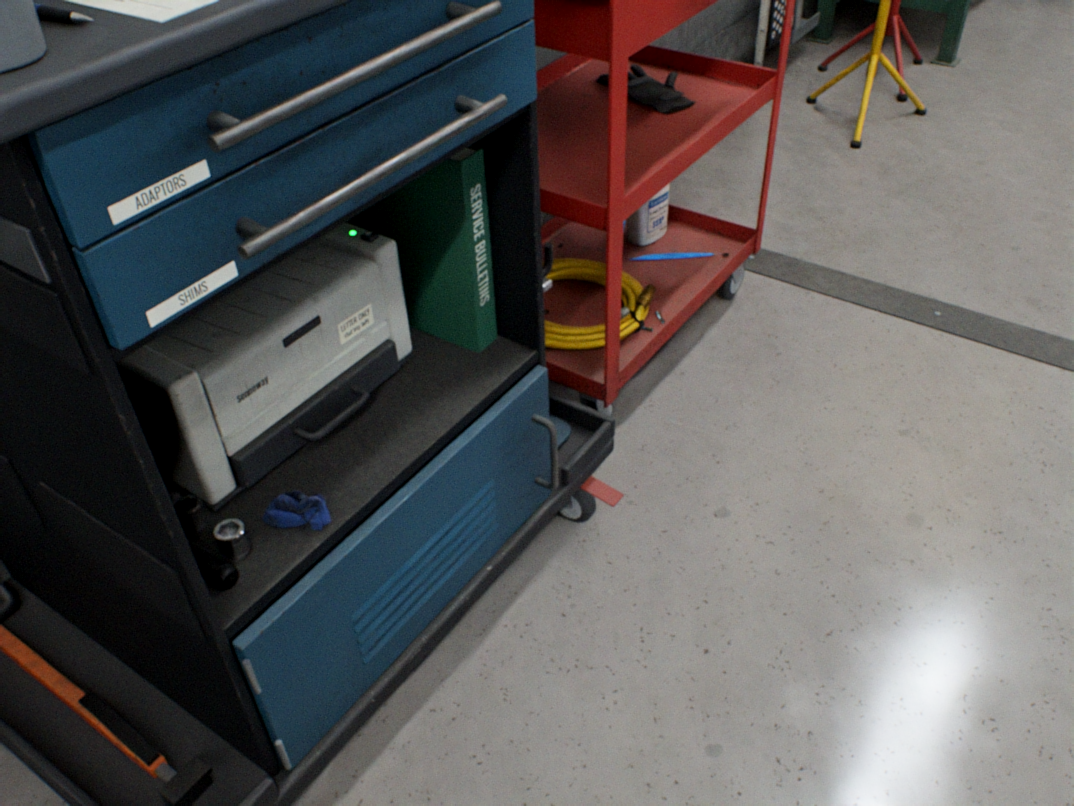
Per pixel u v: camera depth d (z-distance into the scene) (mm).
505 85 1028
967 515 1664
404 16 866
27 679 1281
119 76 641
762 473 1760
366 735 1382
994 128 2822
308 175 838
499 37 992
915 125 2857
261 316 1112
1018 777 1298
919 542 1621
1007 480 1725
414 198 1229
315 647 1108
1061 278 2211
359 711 1229
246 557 1061
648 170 1641
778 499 1709
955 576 1563
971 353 2010
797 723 1372
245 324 1102
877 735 1353
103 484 904
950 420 1853
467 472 1257
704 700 1405
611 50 1293
